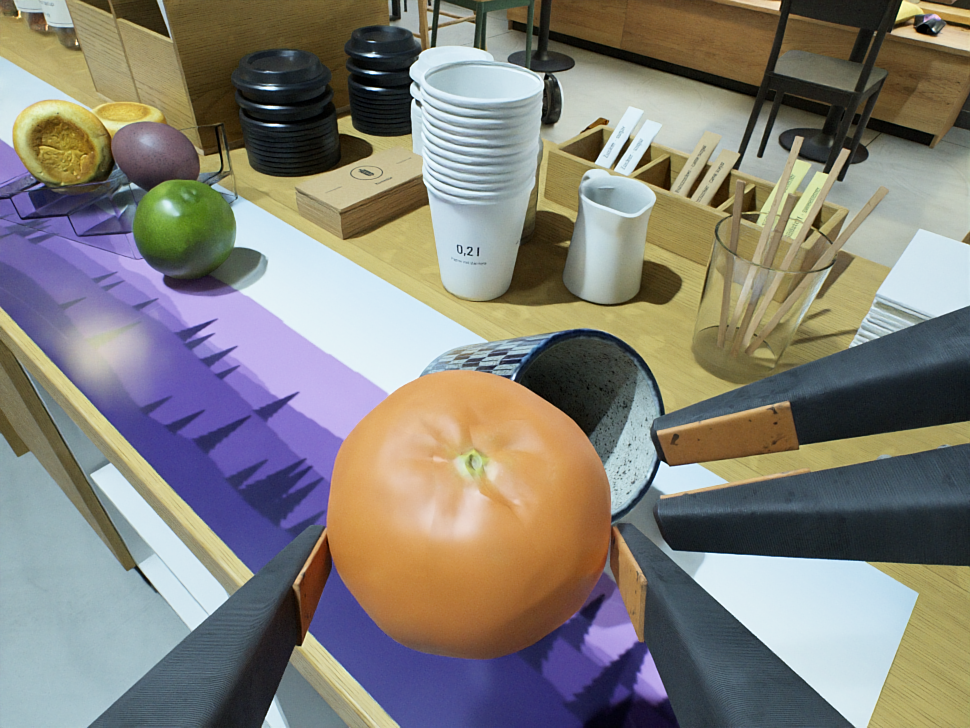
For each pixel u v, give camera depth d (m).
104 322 0.461
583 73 3.769
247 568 0.324
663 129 3.172
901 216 2.590
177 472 0.364
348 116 0.774
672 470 0.381
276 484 0.361
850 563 0.339
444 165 0.427
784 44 3.332
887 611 0.319
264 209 0.597
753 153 2.999
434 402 0.135
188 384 0.418
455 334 0.468
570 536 0.126
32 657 1.157
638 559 0.133
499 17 4.645
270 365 0.435
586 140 0.638
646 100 3.472
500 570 0.120
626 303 0.510
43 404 0.917
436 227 0.472
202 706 0.086
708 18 3.514
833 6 2.185
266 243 0.549
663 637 0.113
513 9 4.287
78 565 1.296
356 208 0.557
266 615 0.110
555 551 0.124
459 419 0.132
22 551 1.314
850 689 0.289
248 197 0.613
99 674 1.141
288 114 0.617
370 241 0.563
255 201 0.608
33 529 1.353
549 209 0.620
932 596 0.328
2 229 0.549
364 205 0.563
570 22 4.063
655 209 0.560
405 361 0.444
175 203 0.455
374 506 0.125
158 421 0.393
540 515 0.124
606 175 0.505
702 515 0.117
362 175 0.592
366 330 0.467
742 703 0.087
